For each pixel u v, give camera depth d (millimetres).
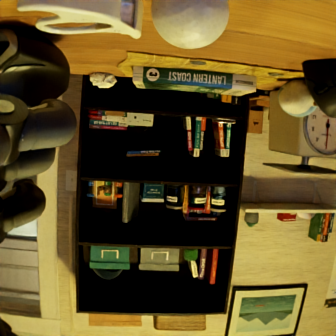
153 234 2030
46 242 2090
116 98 2031
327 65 377
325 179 2294
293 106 550
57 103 88
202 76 571
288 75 527
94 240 1846
